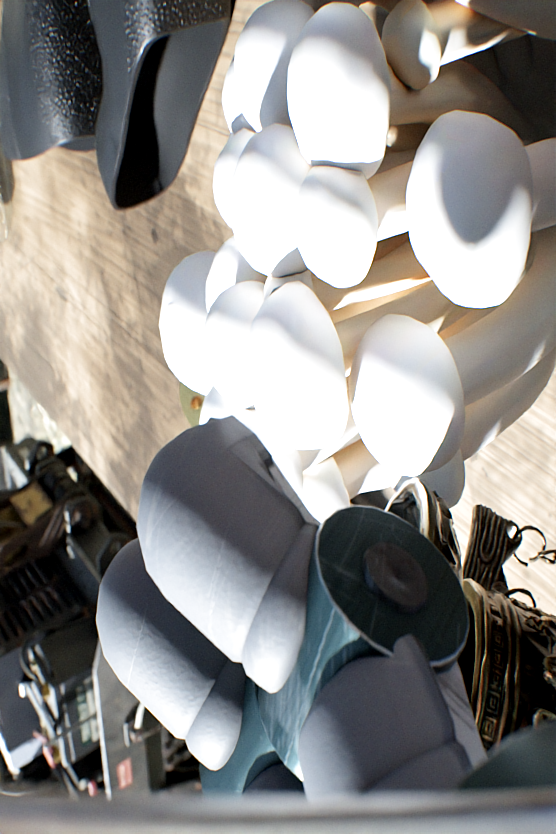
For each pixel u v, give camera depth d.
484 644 0.110
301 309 0.112
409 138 0.148
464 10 0.104
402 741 0.055
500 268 0.095
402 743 0.055
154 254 0.318
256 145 0.115
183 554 0.067
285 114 0.122
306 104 0.102
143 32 0.216
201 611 0.068
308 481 0.140
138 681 0.082
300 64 0.101
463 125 0.094
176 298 0.164
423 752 0.054
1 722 1.831
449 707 0.059
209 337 0.132
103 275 0.364
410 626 0.061
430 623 0.062
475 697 0.106
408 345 0.108
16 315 0.488
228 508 0.066
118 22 0.220
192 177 0.279
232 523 0.065
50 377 0.465
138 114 0.279
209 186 0.271
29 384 0.503
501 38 0.109
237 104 0.136
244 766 0.079
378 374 0.110
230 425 0.071
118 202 0.279
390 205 0.108
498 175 0.091
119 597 0.082
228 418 0.072
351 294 0.128
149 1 0.210
